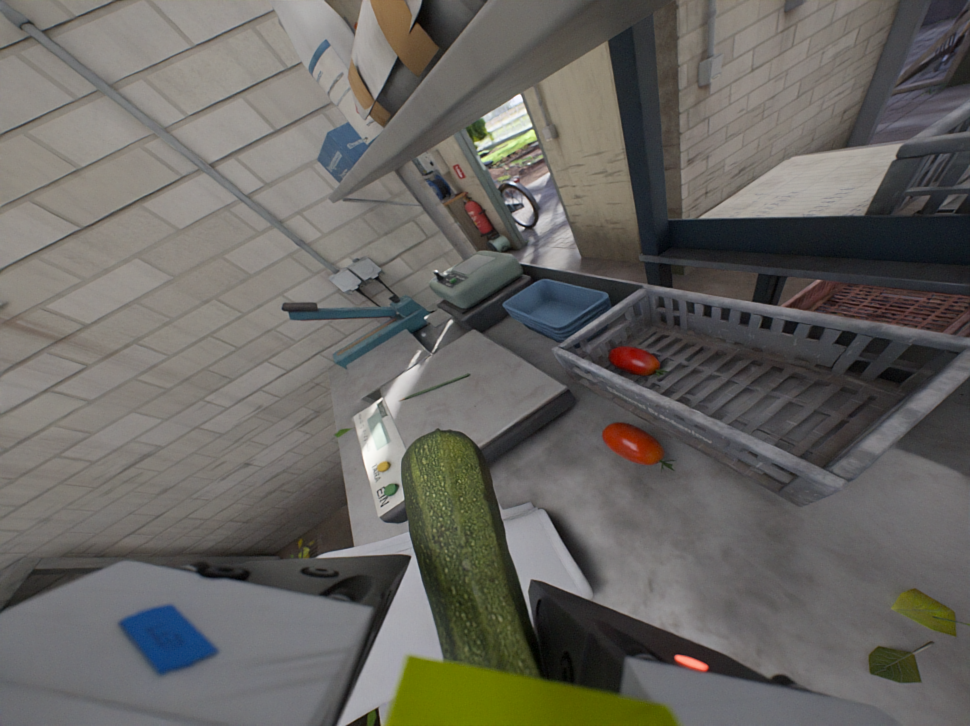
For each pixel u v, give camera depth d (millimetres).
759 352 377
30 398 733
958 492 239
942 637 196
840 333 302
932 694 184
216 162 653
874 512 249
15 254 596
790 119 1428
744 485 298
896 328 249
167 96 575
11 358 676
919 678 187
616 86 316
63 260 631
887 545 234
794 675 208
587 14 78
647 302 445
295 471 1252
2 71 486
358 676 61
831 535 249
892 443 198
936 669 189
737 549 266
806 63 1276
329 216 802
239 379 934
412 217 901
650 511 314
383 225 876
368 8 195
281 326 904
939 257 271
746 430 323
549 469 395
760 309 322
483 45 97
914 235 271
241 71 597
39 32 472
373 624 58
